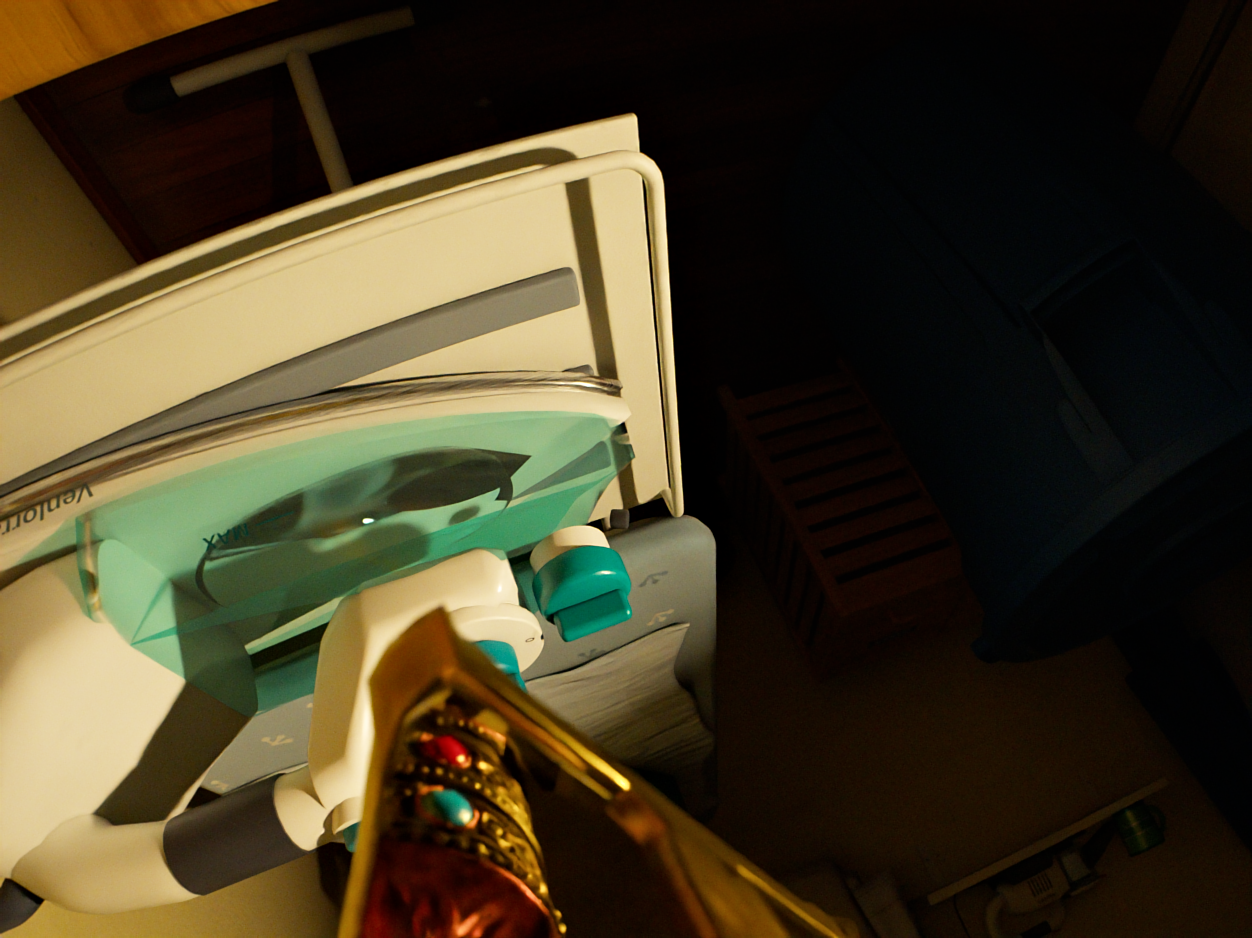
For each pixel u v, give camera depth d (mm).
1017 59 876
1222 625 1887
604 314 273
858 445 1486
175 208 743
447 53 731
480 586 237
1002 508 879
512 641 257
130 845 215
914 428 1029
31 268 515
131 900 216
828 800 1679
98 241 647
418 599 233
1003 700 1778
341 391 242
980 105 831
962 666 1801
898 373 1006
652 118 917
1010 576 879
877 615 1414
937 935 1594
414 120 789
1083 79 1073
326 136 683
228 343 211
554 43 771
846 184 974
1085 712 1780
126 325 170
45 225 548
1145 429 718
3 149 496
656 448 363
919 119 883
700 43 837
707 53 854
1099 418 724
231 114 682
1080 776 1721
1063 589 869
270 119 708
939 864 1644
